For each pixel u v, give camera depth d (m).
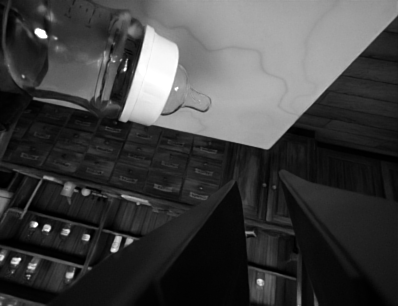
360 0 0.104
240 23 0.127
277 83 0.165
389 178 1.674
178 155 1.580
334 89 1.279
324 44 0.127
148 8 0.132
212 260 0.050
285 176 0.074
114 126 1.667
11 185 1.641
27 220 1.751
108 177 1.500
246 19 0.124
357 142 1.737
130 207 1.812
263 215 1.420
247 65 0.156
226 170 1.542
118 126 1.667
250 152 1.607
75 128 1.657
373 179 1.676
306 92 0.167
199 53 0.155
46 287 1.569
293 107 0.187
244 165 1.564
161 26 0.142
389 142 1.642
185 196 1.460
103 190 1.484
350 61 0.134
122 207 1.811
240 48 0.143
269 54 0.143
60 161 1.540
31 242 1.686
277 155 1.599
